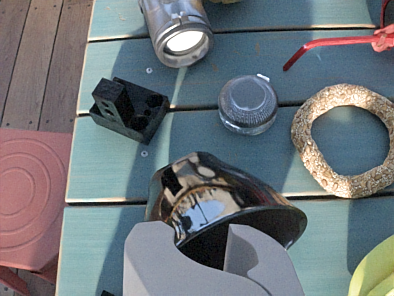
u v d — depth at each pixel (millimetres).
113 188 417
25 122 1341
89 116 454
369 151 409
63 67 1416
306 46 420
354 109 429
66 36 1472
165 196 335
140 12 507
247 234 239
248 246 223
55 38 1484
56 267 721
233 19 490
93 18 511
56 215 719
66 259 392
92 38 498
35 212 726
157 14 422
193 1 427
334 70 450
